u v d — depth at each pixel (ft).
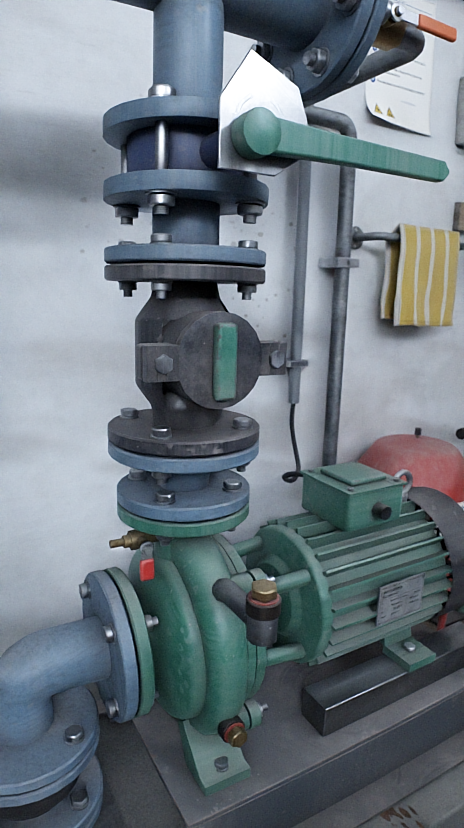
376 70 2.540
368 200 3.912
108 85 2.878
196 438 1.891
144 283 3.215
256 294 3.609
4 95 2.644
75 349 3.094
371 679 2.508
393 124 3.885
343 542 2.528
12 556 3.155
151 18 2.909
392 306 4.026
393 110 3.850
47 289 2.950
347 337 4.076
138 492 2.067
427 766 2.543
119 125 1.713
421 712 2.523
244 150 1.510
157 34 1.758
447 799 2.379
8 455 3.028
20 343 2.938
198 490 2.105
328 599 2.301
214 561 2.025
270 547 2.590
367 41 1.862
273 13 1.842
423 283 3.944
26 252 2.856
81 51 2.774
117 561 3.505
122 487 2.115
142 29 2.899
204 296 1.917
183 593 2.021
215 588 1.926
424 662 2.596
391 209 4.037
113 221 3.049
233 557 2.195
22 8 2.594
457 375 4.806
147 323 1.900
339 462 4.300
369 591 2.442
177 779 2.120
